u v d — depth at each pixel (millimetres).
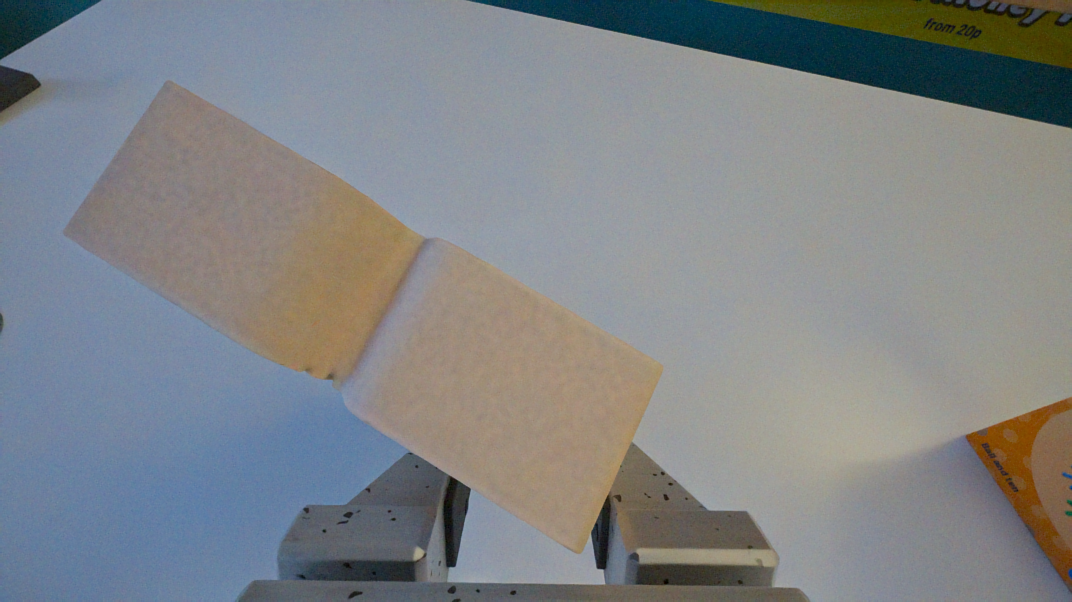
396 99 411
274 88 415
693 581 73
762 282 317
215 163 73
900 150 393
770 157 384
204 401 263
